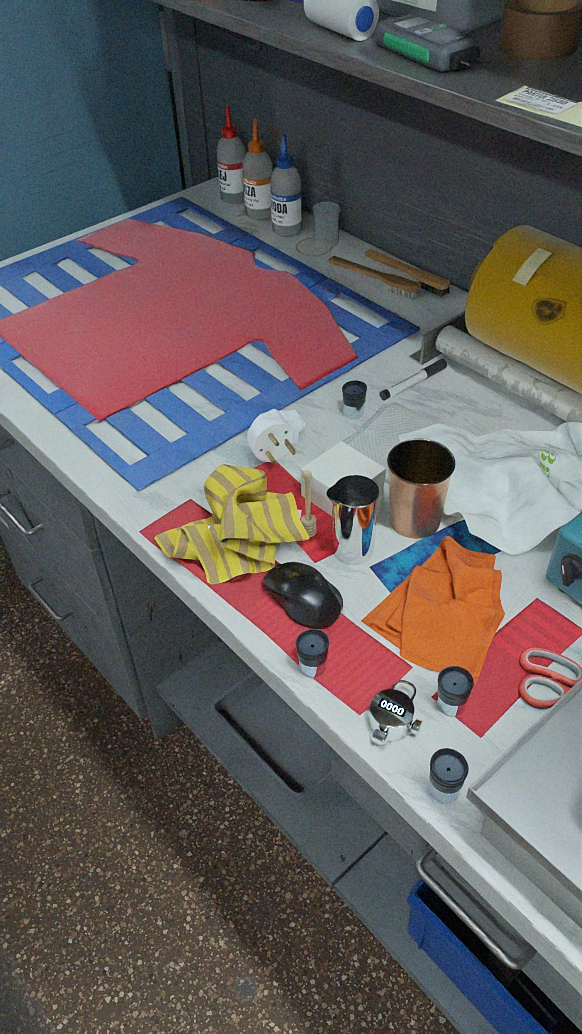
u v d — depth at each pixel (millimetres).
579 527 981
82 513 1362
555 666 965
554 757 818
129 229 1693
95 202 1926
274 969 1563
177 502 1166
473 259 1482
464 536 1106
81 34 1711
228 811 1773
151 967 1571
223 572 1060
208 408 1309
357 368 1372
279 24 1199
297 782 1602
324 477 1118
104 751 1877
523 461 1117
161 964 1574
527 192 1332
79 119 1799
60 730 1917
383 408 1274
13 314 1490
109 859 1711
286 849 1714
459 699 893
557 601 1029
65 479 1227
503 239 1213
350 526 1026
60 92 1743
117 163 1912
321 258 1619
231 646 1033
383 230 1616
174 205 1767
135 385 1337
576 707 856
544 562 1073
